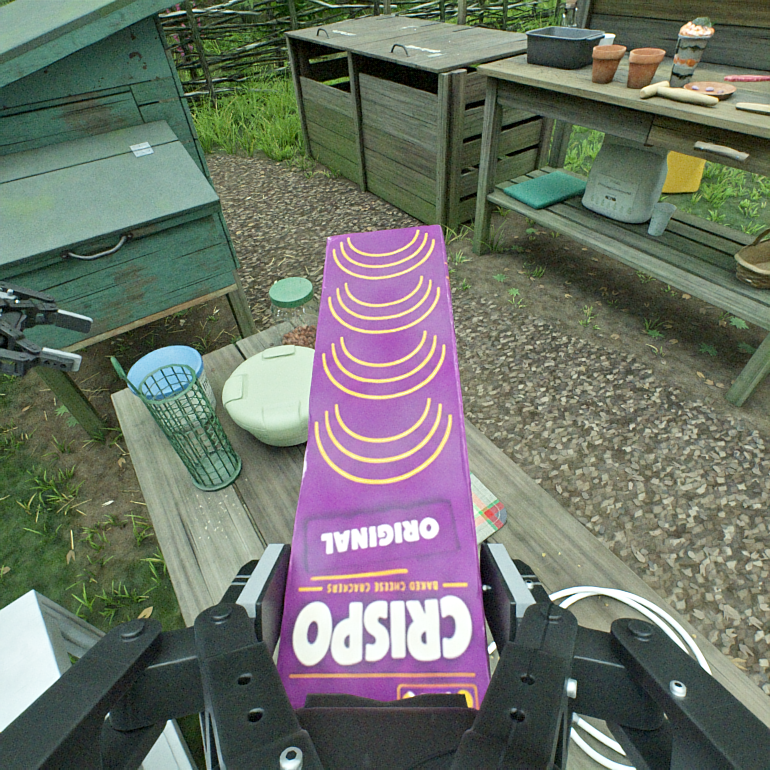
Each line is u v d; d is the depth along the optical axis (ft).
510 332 6.597
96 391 6.249
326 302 0.702
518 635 0.339
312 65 10.766
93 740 0.274
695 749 0.262
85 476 5.260
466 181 8.302
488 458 2.222
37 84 3.570
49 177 3.605
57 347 3.750
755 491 4.631
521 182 7.619
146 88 3.960
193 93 14.260
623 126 5.129
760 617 3.832
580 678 0.340
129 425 2.513
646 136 4.975
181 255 3.883
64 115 3.762
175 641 0.356
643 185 6.003
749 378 5.157
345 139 10.173
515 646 0.303
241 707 0.253
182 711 0.340
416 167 8.493
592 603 1.734
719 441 5.085
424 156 8.163
